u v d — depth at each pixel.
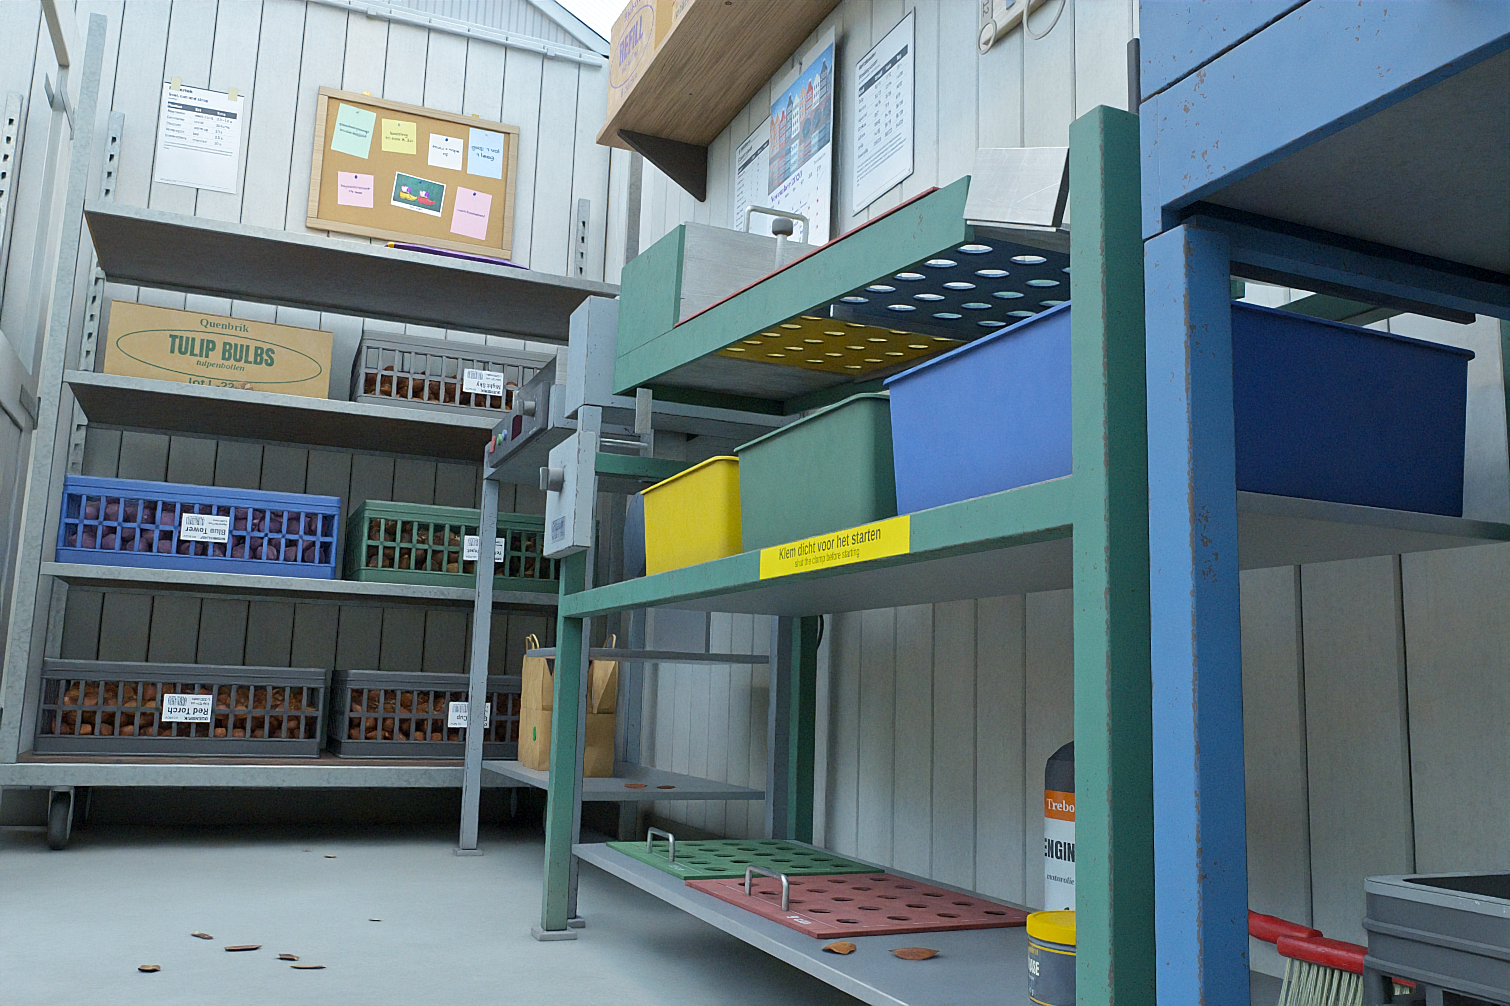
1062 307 0.899
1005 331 0.963
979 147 1.885
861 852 2.029
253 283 3.297
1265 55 0.638
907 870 1.892
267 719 2.854
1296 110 0.615
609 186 3.943
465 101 3.787
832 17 2.440
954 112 1.965
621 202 3.784
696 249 1.844
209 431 3.285
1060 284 1.309
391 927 1.962
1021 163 0.989
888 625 2.014
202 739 2.796
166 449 3.327
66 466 3.228
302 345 3.040
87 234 3.318
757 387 2.067
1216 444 0.678
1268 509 0.862
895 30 2.172
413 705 2.988
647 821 3.005
